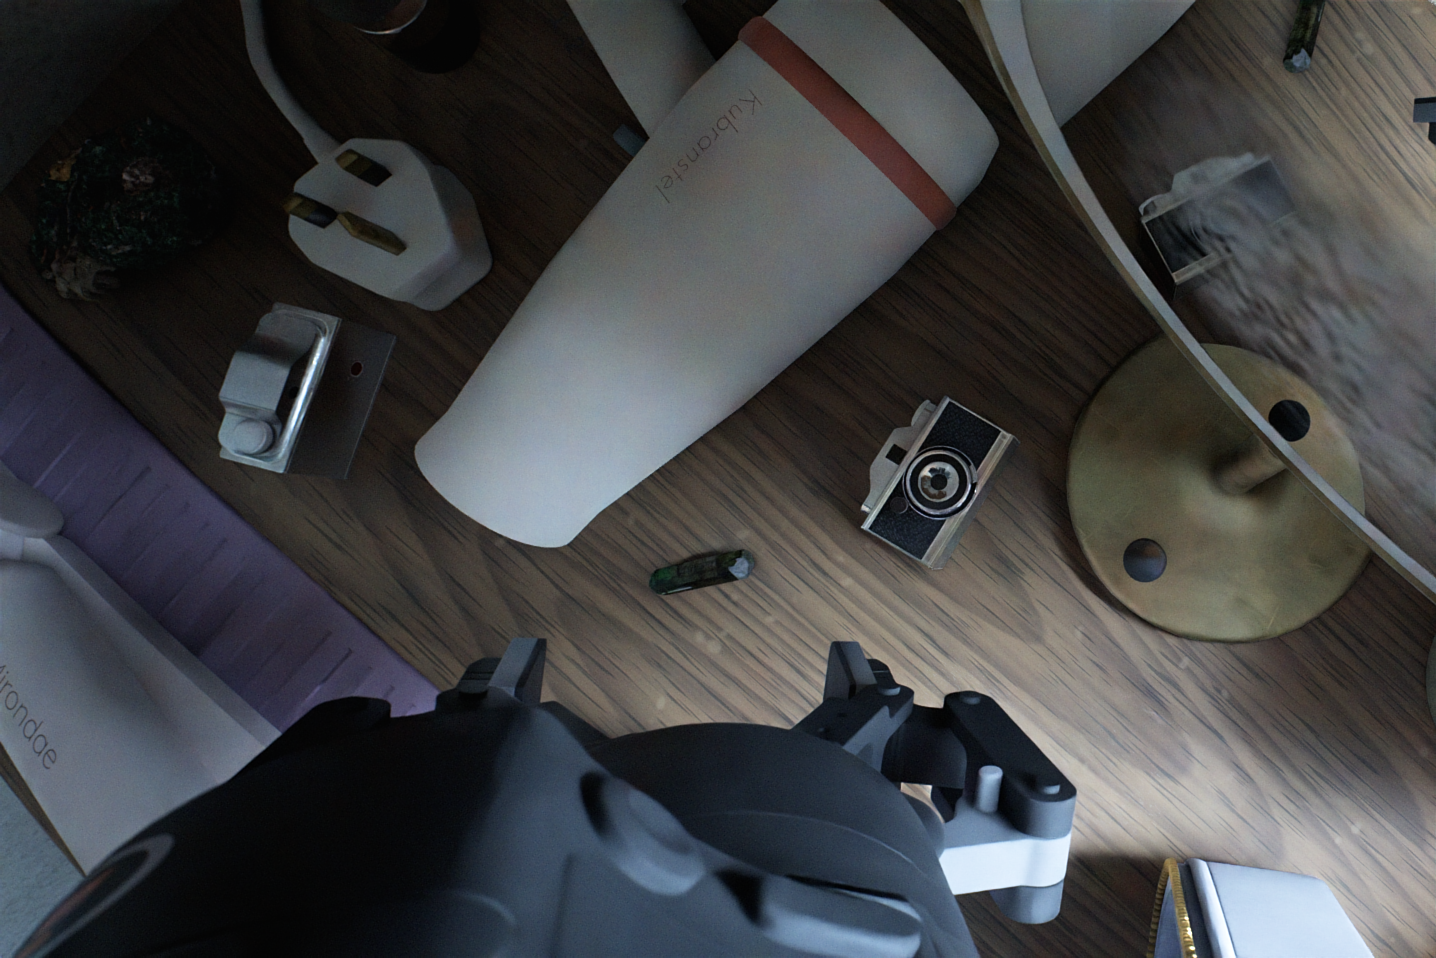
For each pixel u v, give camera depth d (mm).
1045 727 360
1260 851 358
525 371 303
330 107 377
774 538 364
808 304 320
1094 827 356
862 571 364
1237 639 355
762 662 358
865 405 372
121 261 340
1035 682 362
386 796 72
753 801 122
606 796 84
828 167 301
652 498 364
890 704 227
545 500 315
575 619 357
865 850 122
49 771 282
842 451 369
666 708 355
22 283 363
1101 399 363
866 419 371
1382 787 363
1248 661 366
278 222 370
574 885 71
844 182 304
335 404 346
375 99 378
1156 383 362
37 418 354
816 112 298
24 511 325
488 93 380
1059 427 374
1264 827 359
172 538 352
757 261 304
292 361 328
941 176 323
